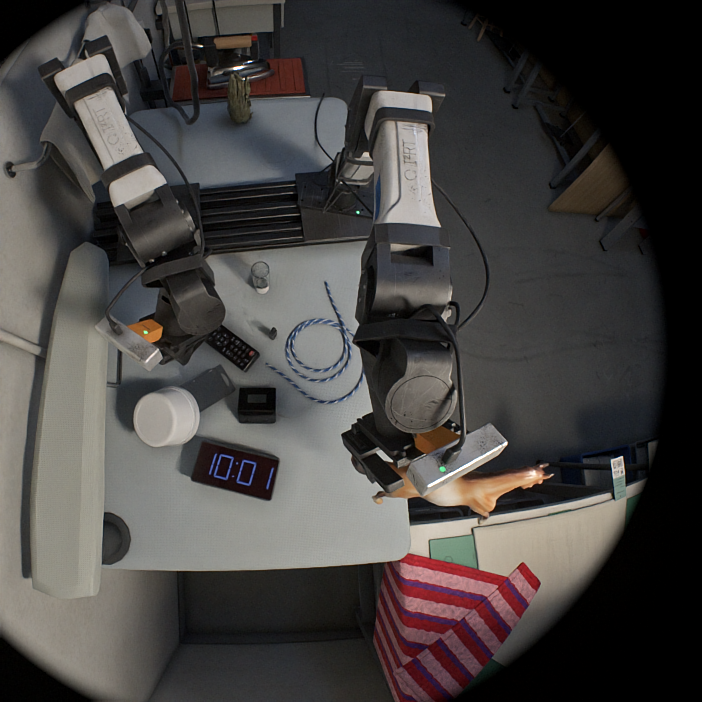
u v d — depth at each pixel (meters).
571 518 0.713
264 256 0.811
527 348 1.656
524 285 1.750
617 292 1.733
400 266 0.300
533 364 1.633
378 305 0.307
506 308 1.716
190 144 0.912
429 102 0.331
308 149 0.897
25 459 0.565
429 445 0.309
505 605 0.662
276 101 0.953
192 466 0.686
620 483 0.722
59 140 0.559
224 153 0.899
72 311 0.597
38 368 0.622
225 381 0.731
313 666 1.093
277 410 0.713
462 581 0.690
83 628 0.656
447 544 0.717
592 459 1.464
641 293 1.730
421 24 2.415
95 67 0.341
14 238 0.561
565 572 0.679
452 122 2.076
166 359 0.475
